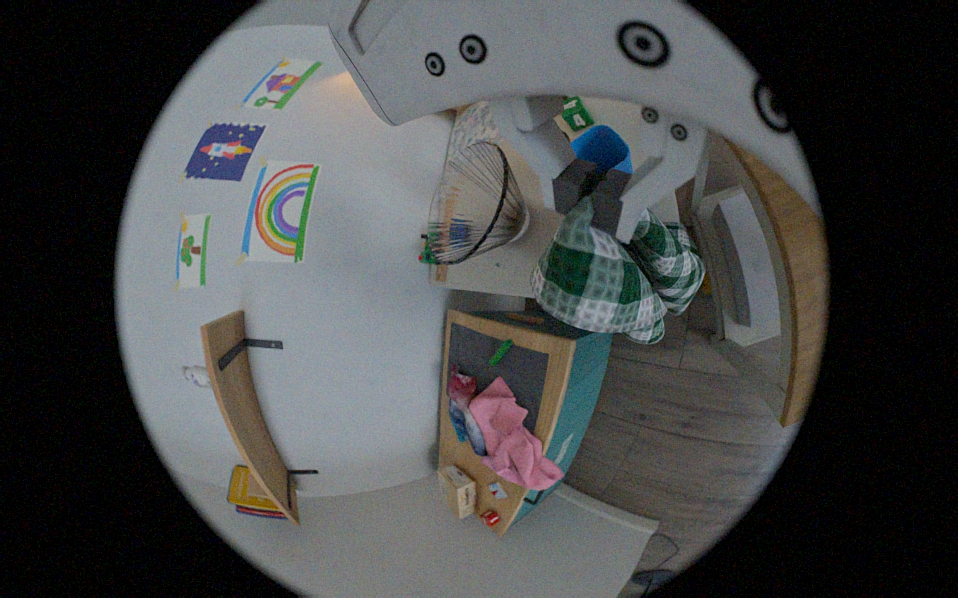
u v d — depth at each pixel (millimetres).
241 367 255
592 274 63
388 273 579
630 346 551
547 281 80
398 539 278
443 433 619
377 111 66
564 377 315
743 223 140
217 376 144
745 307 151
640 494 301
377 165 520
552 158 53
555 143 52
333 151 425
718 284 249
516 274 356
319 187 423
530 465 299
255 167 276
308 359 429
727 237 196
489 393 446
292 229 389
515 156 371
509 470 325
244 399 228
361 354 532
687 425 294
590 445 572
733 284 205
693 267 92
